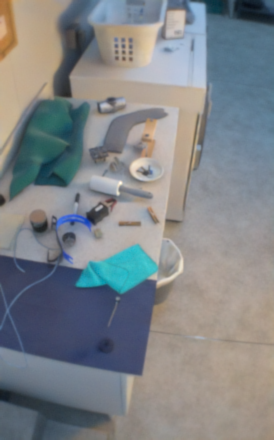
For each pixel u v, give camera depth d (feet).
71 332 3.153
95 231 3.792
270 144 9.607
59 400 4.649
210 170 8.873
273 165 9.040
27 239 3.823
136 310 3.301
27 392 4.693
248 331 6.168
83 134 4.987
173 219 7.732
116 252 3.724
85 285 3.428
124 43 5.355
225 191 8.412
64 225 3.949
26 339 3.094
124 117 5.195
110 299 3.375
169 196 7.238
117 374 3.072
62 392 4.152
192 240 7.498
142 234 3.874
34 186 4.334
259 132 9.952
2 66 4.036
